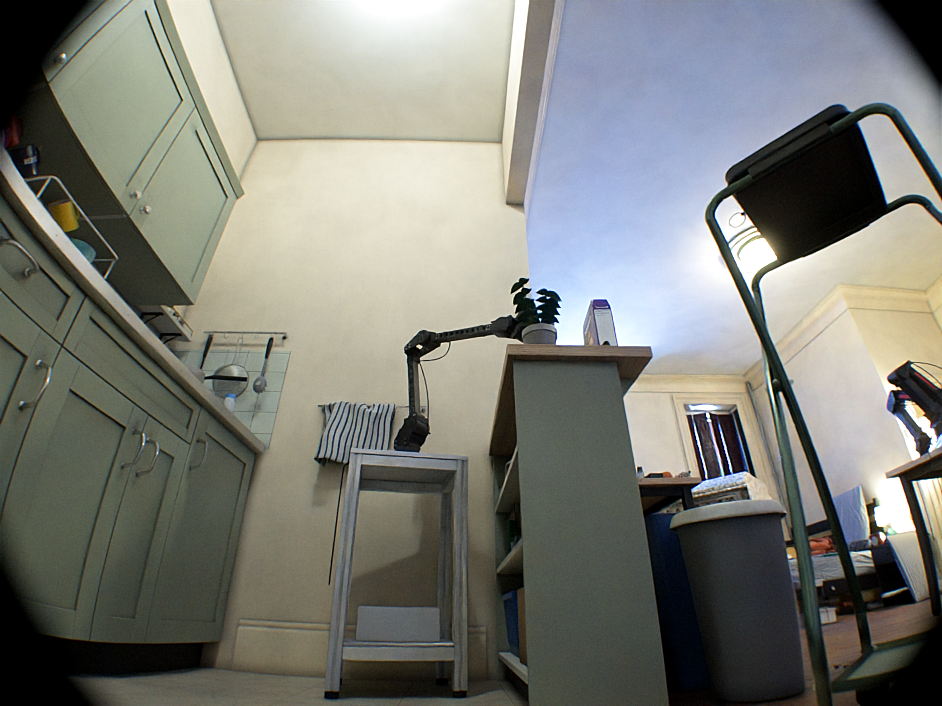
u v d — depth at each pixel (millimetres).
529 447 1174
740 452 6203
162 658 1330
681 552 1337
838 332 4821
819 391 5108
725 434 6342
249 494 1925
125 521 1135
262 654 1599
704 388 6447
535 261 4354
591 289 4730
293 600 1723
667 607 1270
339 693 1257
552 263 4381
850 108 2906
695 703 991
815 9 2350
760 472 5841
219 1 2344
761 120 3055
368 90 2900
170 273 1770
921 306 4742
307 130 3135
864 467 4376
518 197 2889
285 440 2060
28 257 778
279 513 1893
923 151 621
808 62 2655
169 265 1758
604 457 1170
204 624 1503
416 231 2770
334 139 3208
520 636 1253
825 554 3865
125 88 1404
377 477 1777
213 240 2098
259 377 2129
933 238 3969
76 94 1175
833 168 846
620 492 1125
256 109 2970
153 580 1238
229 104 2728
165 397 1351
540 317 1432
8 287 769
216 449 1666
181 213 1833
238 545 1814
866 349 4416
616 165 3431
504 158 3045
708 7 2426
